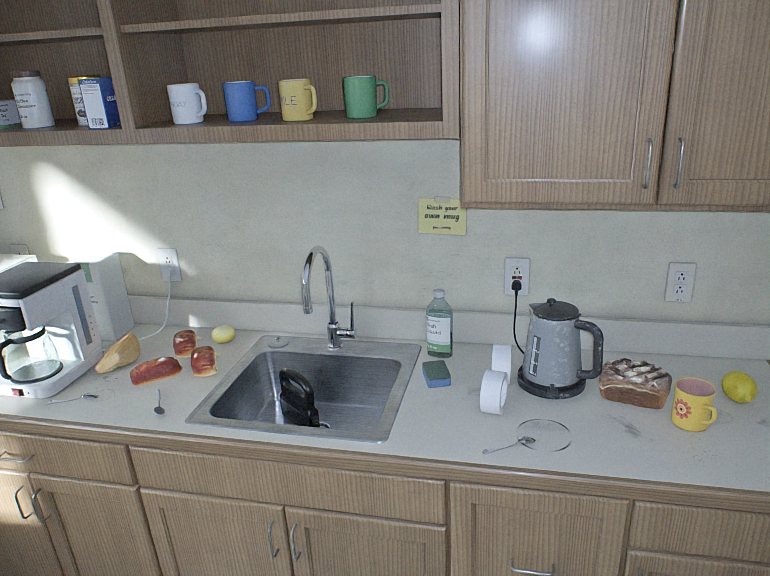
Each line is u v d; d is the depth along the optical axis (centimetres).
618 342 176.2
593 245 169.0
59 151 195.1
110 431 152.3
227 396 168.4
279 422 181.5
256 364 185.9
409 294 187.3
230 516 156.4
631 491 125.4
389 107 166.0
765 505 119.9
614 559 134.8
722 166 123.6
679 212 160.6
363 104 145.1
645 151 125.1
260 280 197.1
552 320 150.5
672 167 125.1
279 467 146.3
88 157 193.6
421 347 185.6
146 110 156.8
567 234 169.4
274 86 170.8
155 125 155.7
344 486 144.1
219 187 187.5
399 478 139.7
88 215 202.1
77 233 205.9
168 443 149.3
